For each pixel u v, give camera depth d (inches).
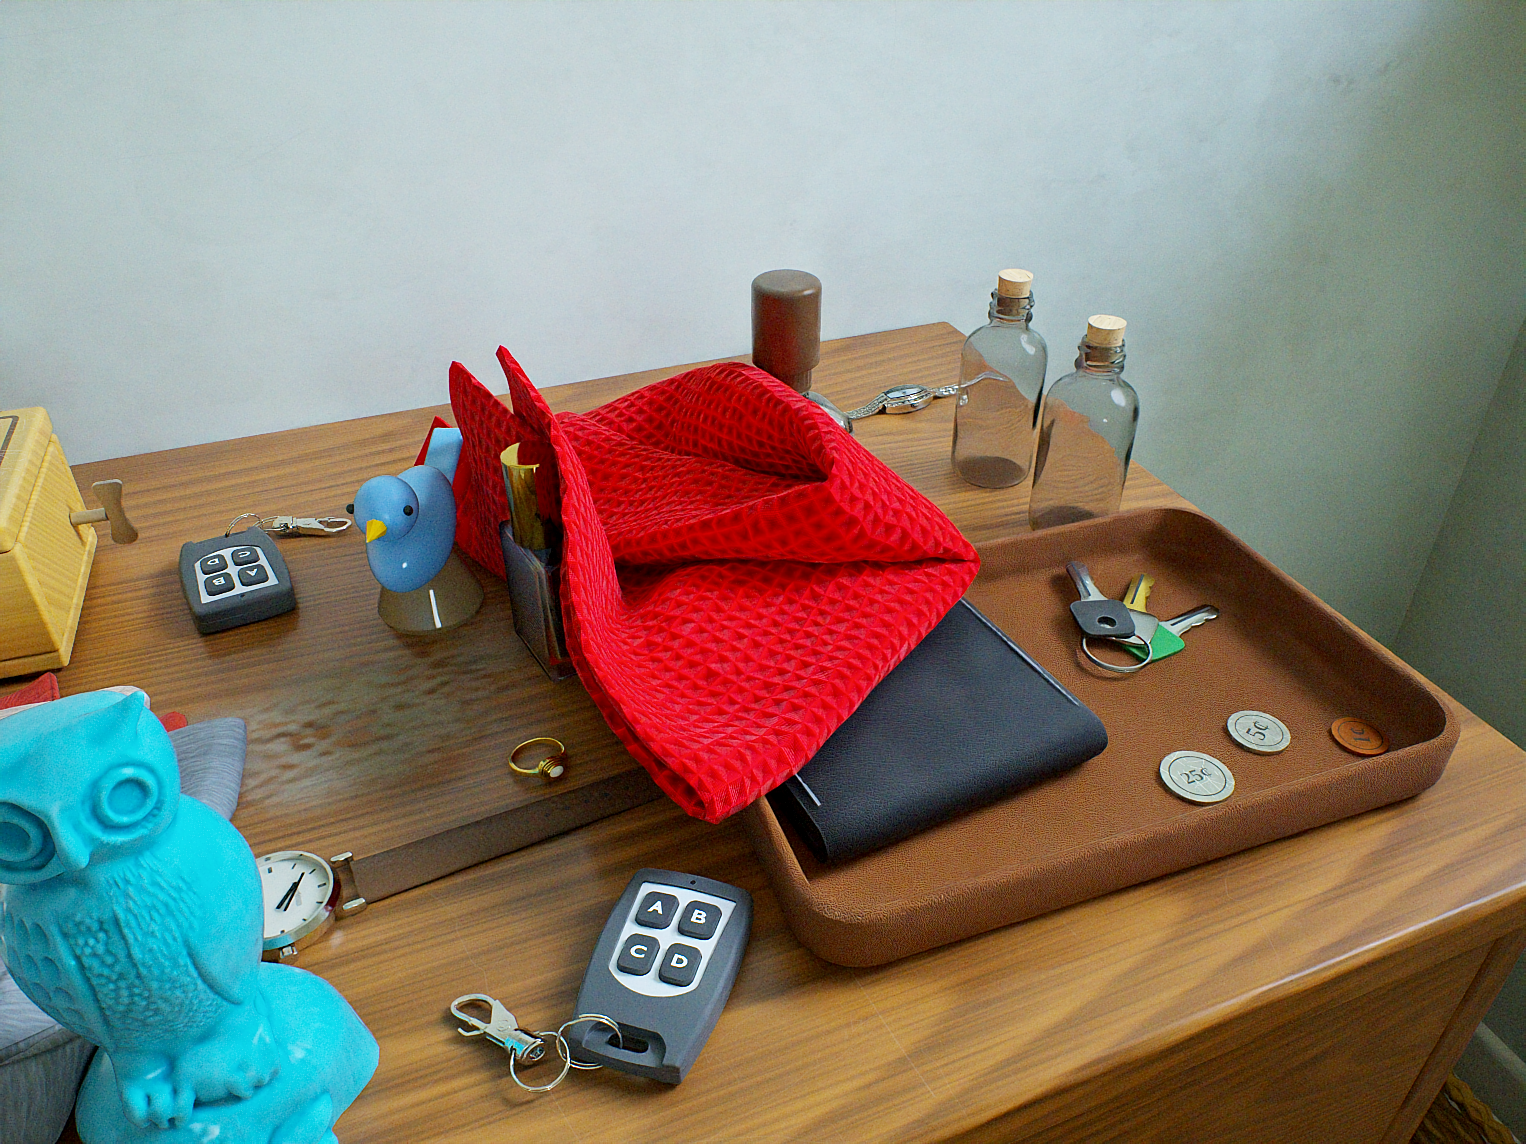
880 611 16.25
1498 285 36.15
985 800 14.77
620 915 13.29
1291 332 33.82
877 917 12.67
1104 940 13.62
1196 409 34.05
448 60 21.56
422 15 21.01
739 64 23.63
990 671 16.25
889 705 15.66
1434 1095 18.76
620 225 24.50
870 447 23.41
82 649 18.03
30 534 16.84
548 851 14.71
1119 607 18.22
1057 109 26.95
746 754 13.83
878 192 26.36
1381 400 37.02
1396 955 13.70
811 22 23.72
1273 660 17.58
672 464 19.50
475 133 22.43
